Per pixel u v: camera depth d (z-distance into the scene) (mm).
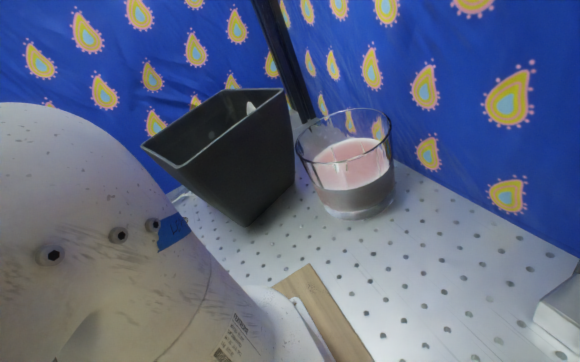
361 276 309
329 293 296
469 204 329
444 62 262
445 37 248
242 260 393
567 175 218
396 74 331
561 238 252
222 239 444
